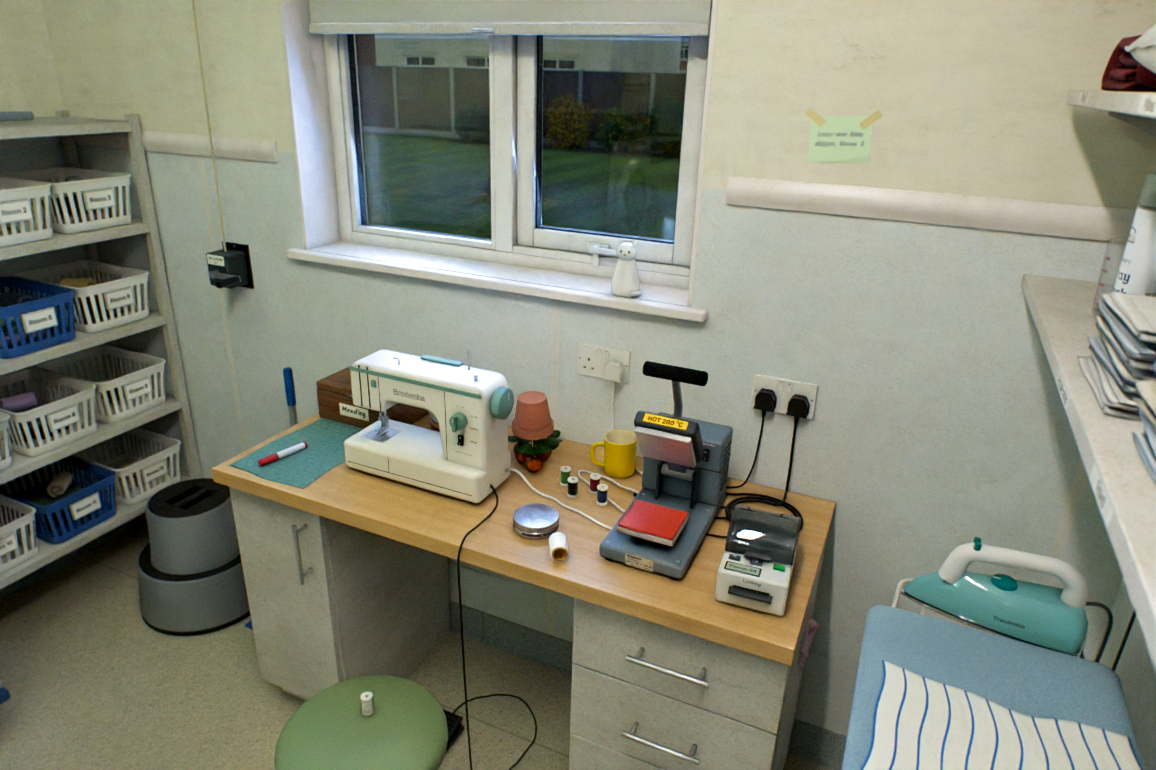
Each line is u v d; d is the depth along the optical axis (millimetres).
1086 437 774
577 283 1974
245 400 2601
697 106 1811
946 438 1654
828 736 2039
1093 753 1037
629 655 1497
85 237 2274
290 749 1518
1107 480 686
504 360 2085
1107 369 901
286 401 2514
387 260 2155
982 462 1639
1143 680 1380
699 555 1587
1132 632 1480
